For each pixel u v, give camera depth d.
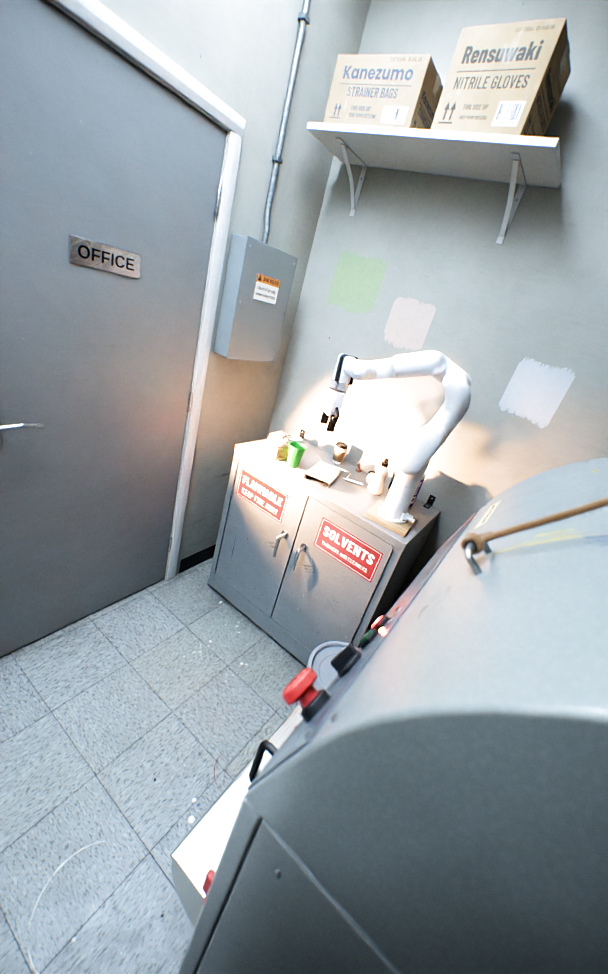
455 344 1.602
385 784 0.251
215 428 1.904
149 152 1.140
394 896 0.270
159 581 2.111
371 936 0.294
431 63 1.239
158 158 1.166
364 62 1.320
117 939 0.993
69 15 0.886
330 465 1.837
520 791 0.199
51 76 0.908
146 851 1.152
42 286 1.079
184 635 1.852
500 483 1.621
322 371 1.984
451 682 0.234
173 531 1.996
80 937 0.979
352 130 1.373
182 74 1.103
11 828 1.116
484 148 1.204
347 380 1.490
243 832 0.368
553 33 1.042
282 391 2.155
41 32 0.864
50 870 1.065
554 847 0.195
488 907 0.226
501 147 1.168
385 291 1.716
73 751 1.321
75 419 1.325
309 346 1.995
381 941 0.288
